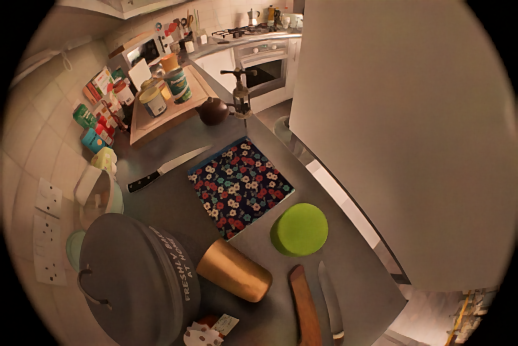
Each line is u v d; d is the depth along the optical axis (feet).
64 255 0.302
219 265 0.623
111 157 1.112
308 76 1.126
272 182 1.077
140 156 1.243
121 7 0.683
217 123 1.315
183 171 1.147
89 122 0.915
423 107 0.456
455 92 0.224
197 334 0.415
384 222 1.115
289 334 0.576
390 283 0.653
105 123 1.248
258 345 0.536
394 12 0.253
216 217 0.962
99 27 0.661
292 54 4.111
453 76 0.192
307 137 1.653
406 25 0.256
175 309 0.438
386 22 0.339
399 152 0.747
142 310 0.326
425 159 0.569
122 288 0.343
